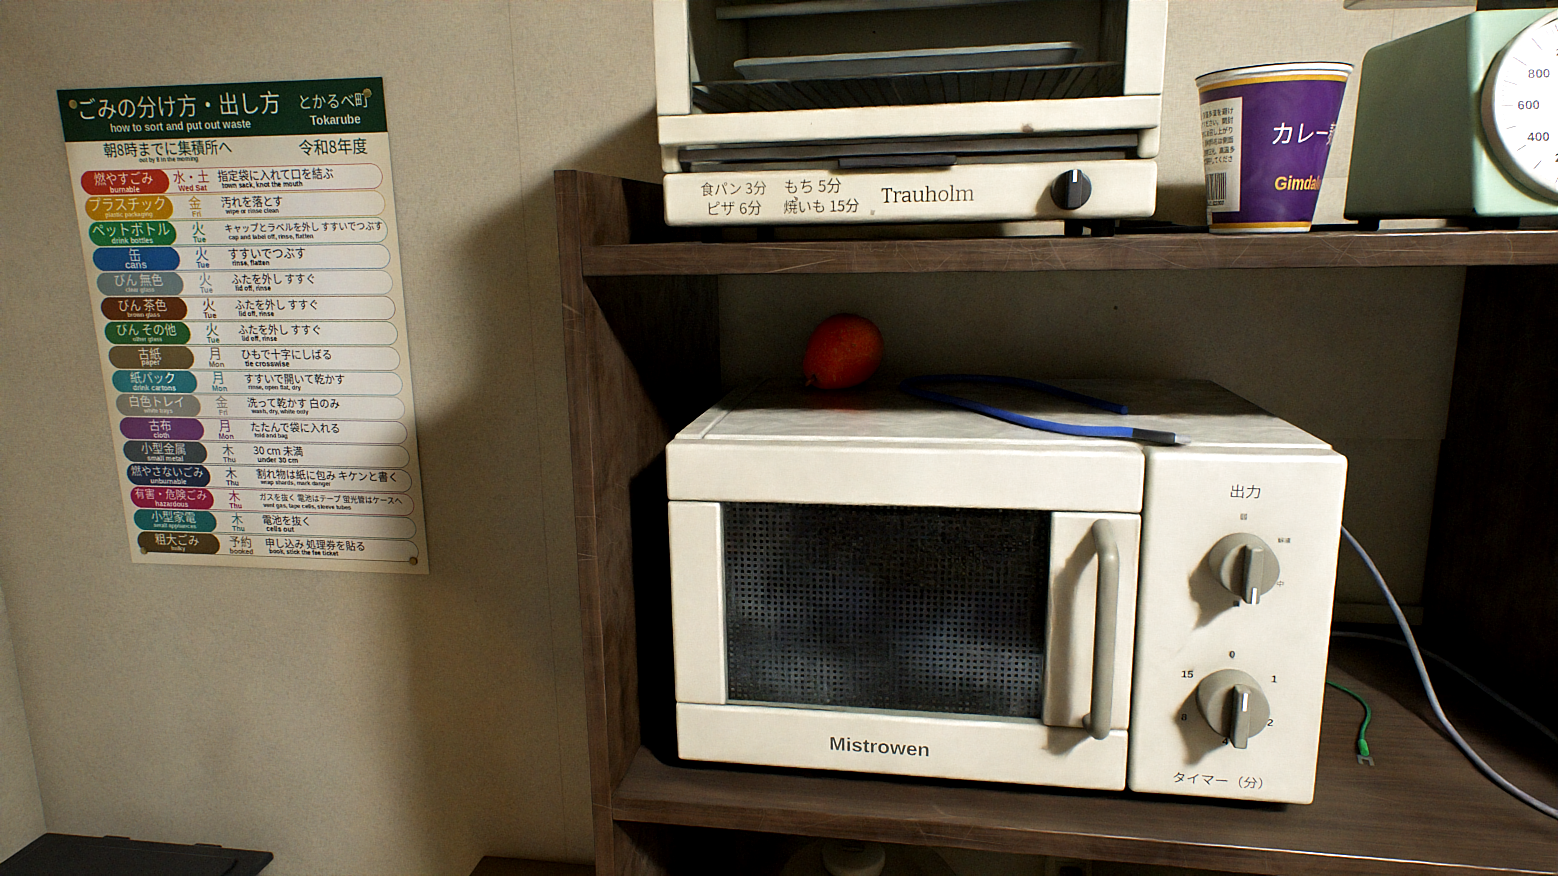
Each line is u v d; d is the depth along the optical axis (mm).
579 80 1102
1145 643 696
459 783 1318
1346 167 997
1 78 1215
